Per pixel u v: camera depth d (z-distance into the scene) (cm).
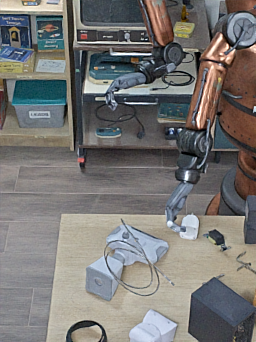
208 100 188.5
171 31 207.2
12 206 345.3
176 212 195.2
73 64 367.4
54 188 355.1
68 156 373.5
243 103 220.6
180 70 354.4
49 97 368.5
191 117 189.3
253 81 214.7
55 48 364.9
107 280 202.6
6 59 349.6
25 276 312.7
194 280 212.7
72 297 207.6
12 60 349.0
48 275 313.2
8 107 389.6
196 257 219.5
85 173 363.6
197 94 189.2
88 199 349.4
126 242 190.6
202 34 330.3
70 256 219.4
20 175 362.1
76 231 227.3
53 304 205.6
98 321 201.3
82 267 216.1
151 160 371.6
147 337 189.0
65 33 335.5
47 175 362.3
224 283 211.9
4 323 293.9
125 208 344.9
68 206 345.6
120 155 374.4
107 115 373.6
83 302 206.3
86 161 370.6
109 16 315.6
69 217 232.0
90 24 317.4
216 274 214.5
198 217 232.4
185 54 360.8
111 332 198.5
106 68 344.5
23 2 331.2
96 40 321.3
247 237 219.5
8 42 361.8
